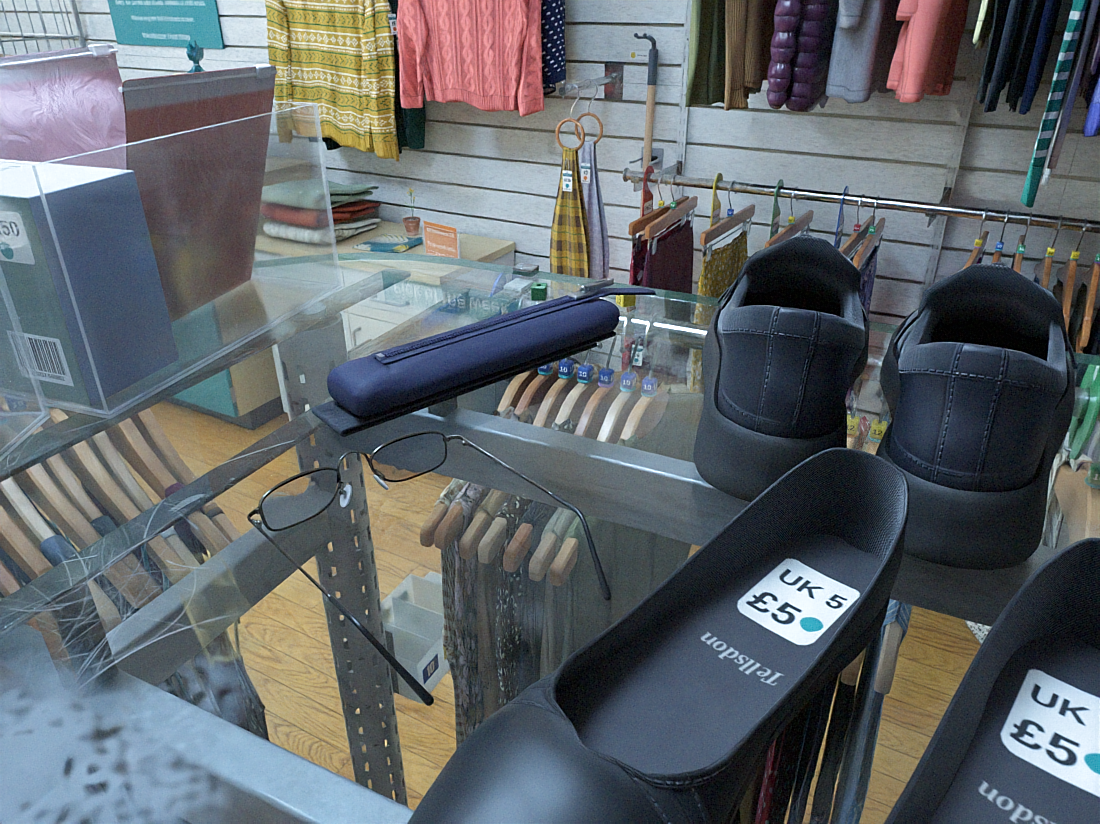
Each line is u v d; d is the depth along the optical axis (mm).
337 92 2575
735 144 2233
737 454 397
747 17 1613
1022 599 279
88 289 485
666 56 2228
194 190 574
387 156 2585
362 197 2762
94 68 645
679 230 2177
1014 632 289
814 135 2122
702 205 2351
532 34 2142
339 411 488
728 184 1973
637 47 2257
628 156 2402
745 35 1632
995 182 1961
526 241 2705
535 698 258
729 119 2213
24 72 595
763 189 1935
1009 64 1449
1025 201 1402
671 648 307
